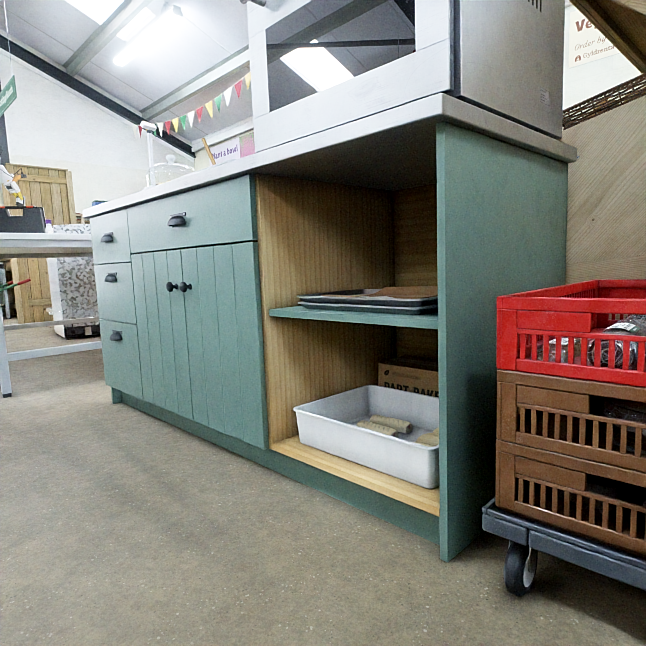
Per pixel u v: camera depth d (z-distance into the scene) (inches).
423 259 62.25
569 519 29.43
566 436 32.11
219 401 57.71
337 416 56.44
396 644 29.48
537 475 30.52
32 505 49.18
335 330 58.17
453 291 35.39
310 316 46.15
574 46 176.82
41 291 227.35
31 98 297.14
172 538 42.12
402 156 43.77
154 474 55.56
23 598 35.02
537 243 45.59
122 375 79.21
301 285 53.85
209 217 54.67
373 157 43.72
